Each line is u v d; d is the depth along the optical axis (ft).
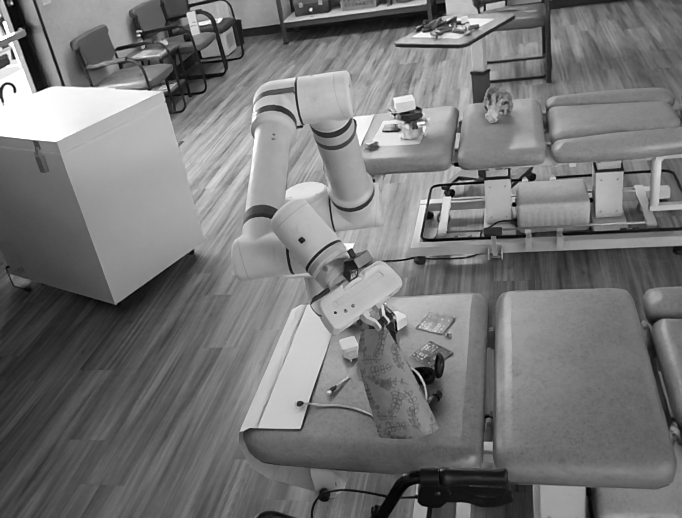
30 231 12.108
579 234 10.614
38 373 10.741
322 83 6.620
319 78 6.660
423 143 10.856
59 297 12.689
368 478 7.899
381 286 5.086
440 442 5.376
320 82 6.629
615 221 11.078
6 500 8.540
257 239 5.576
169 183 12.275
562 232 10.708
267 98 6.630
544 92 17.642
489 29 11.147
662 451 4.971
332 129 6.906
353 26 27.583
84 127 10.765
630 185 12.747
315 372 6.309
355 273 4.978
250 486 8.086
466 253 11.344
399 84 20.187
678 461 5.387
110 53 20.401
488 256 11.046
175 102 22.459
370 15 25.796
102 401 9.890
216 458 8.562
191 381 9.945
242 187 15.631
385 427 5.263
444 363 5.855
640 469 4.921
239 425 8.999
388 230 12.802
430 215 12.871
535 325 6.391
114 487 8.428
